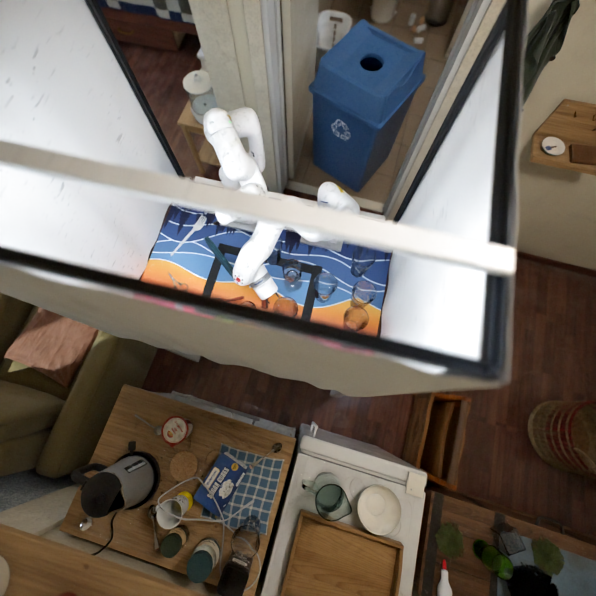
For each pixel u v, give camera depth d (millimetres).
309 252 1409
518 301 2303
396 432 2040
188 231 1438
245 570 1015
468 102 821
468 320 548
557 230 2049
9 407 1367
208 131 934
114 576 747
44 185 839
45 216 869
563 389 2122
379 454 1412
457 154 811
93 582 744
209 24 1455
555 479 1965
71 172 479
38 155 488
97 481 991
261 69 1580
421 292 871
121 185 472
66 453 1464
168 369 2152
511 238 476
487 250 443
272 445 1227
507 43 591
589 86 1282
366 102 1836
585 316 2271
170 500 1099
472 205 641
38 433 1462
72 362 1673
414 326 849
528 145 1574
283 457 1214
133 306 514
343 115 2005
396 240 447
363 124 1957
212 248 1309
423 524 1556
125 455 1195
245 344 593
